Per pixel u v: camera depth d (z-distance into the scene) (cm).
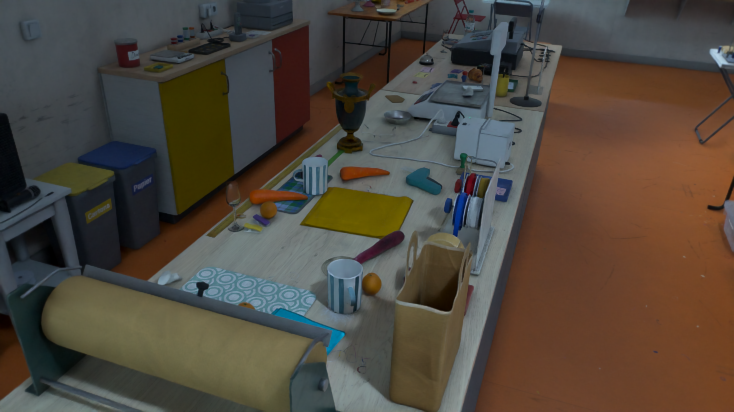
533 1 695.7
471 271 145.9
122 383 110.3
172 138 313.8
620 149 471.0
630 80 662.7
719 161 455.3
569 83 642.7
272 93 411.8
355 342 122.7
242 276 141.9
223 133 361.0
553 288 296.3
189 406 105.9
